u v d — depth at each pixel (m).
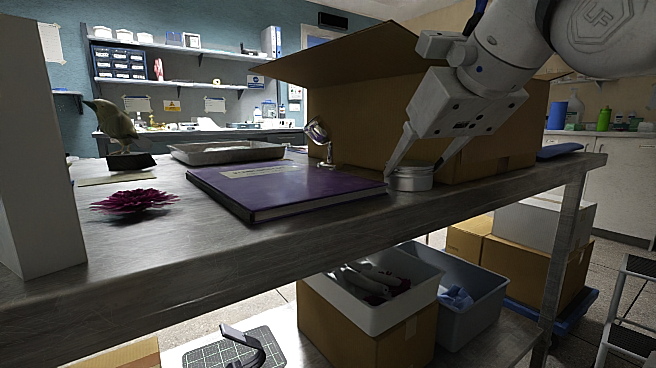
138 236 0.282
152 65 2.817
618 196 2.340
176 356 0.963
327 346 0.935
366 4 3.811
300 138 3.210
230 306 1.597
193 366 0.921
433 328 0.908
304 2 3.614
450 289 1.212
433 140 0.508
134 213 0.349
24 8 2.299
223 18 3.127
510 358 0.955
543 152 0.791
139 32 2.740
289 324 1.112
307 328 1.030
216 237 0.279
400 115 0.558
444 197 0.433
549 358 1.251
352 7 3.915
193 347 1.001
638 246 2.335
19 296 0.187
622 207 2.329
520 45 0.255
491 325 1.106
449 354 0.971
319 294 0.932
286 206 0.336
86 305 0.202
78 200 0.404
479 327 1.044
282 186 0.412
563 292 1.240
